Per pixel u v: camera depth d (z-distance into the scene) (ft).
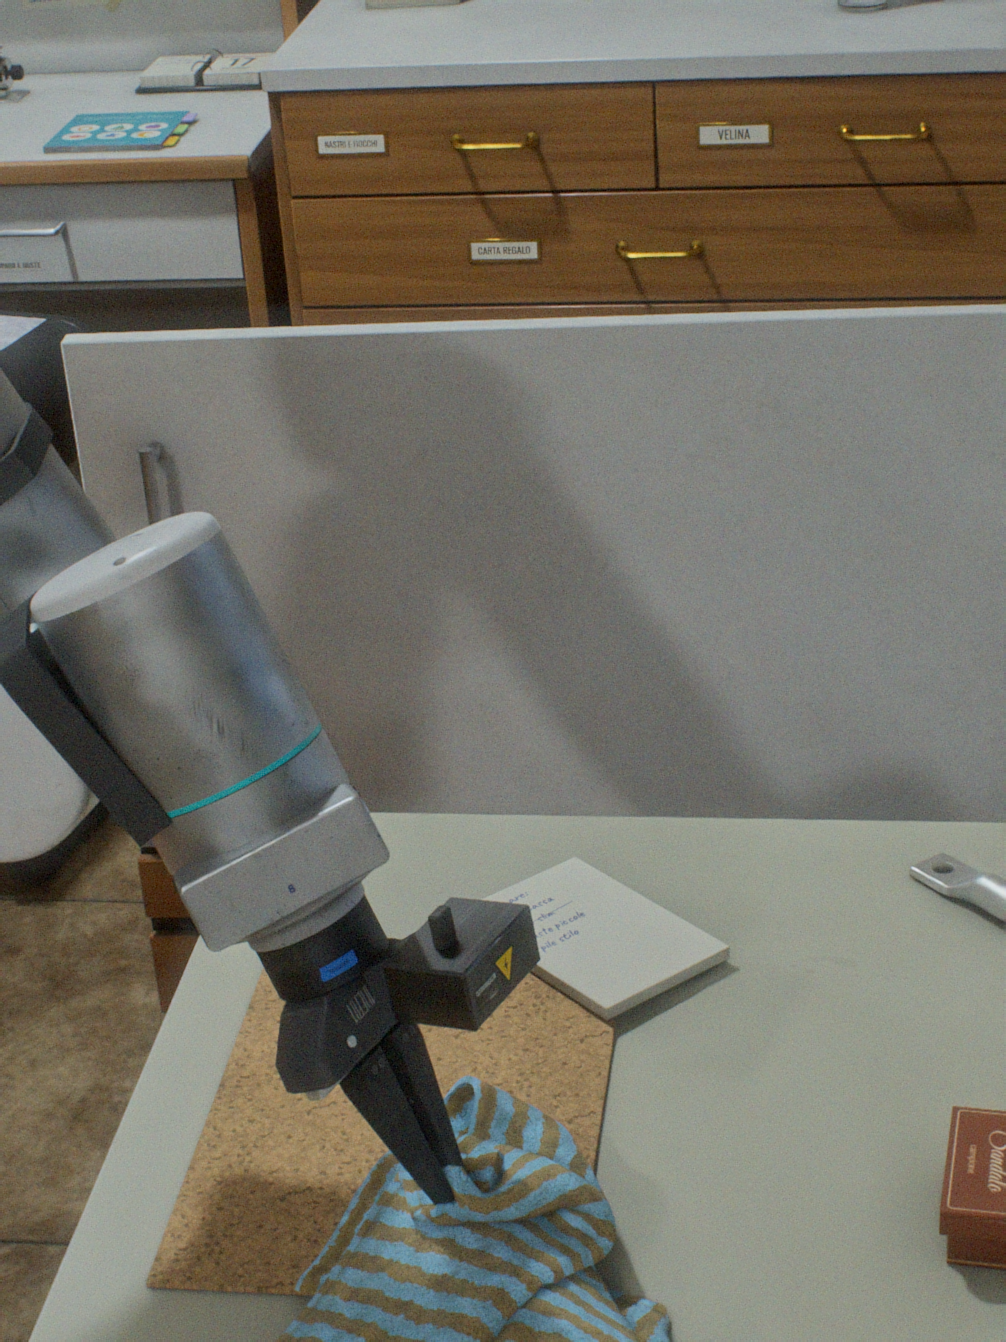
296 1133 4.433
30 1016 9.088
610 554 6.771
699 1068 4.548
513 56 9.745
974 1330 3.891
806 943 4.889
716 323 6.419
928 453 6.547
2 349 9.637
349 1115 4.470
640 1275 4.058
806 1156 4.302
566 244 10.027
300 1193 4.282
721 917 4.991
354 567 6.856
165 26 11.473
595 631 6.892
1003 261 9.811
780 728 6.994
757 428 6.553
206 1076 4.623
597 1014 4.699
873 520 6.655
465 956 3.622
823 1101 4.437
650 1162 4.316
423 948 3.671
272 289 10.568
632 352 6.477
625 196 9.894
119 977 9.280
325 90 9.868
